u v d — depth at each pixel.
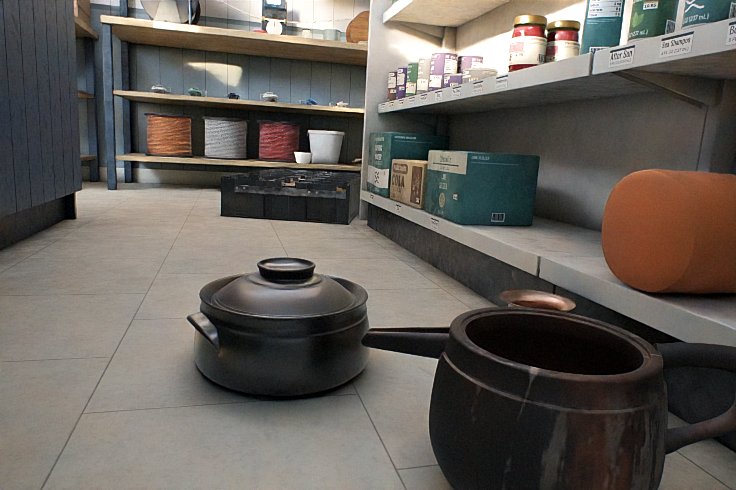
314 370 0.595
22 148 1.259
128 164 3.204
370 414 0.585
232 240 1.558
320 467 0.483
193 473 0.464
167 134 2.914
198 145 3.343
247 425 0.548
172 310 0.898
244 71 3.328
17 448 0.486
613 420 0.360
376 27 1.875
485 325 0.505
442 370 0.439
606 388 0.362
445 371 0.432
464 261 1.177
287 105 2.923
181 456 0.488
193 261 1.264
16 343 0.723
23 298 0.917
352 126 3.572
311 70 3.432
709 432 0.421
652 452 0.377
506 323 0.516
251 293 0.627
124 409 0.566
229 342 0.593
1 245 1.264
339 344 0.613
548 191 1.366
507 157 1.143
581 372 0.513
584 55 0.806
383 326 0.877
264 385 0.586
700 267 0.572
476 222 1.155
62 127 1.560
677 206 0.576
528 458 0.368
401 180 1.546
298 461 0.490
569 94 1.136
